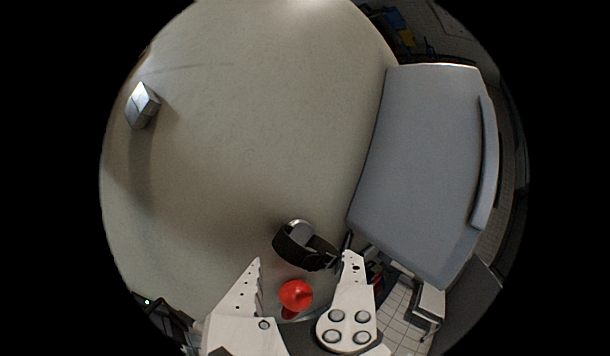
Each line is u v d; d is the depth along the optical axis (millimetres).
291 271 154
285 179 110
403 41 767
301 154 112
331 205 158
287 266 146
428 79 95
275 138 94
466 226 61
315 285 216
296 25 61
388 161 144
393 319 268
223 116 66
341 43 92
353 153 155
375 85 146
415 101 116
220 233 85
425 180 106
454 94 70
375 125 165
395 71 134
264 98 78
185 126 51
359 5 483
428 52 727
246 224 99
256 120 81
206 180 71
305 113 102
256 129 83
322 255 93
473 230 53
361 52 112
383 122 153
